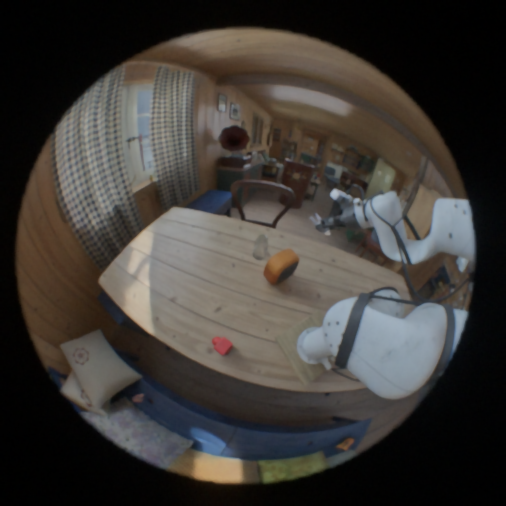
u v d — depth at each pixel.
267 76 0.615
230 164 1.809
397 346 0.052
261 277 0.550
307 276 0.565
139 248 0.610
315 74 0.366
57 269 0.286
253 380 0.297
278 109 2.196
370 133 1.337
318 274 0.575
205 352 0.346
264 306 0.467
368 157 2.921
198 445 0.169
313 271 0.585
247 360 0.340
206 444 0.185
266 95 1.345
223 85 0.827
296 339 0.372
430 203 0.506
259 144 3.257
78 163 0.220
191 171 1.240
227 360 0.336
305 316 0.443
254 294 0.498
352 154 3.331
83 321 0.480
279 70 0.469
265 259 0.616
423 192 0.600
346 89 0.397
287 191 0.889
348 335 0.114
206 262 0.583
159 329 0.372
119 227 0.705
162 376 0.701
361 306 0.121
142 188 0.806
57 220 0.245
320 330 0.295
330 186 4.440
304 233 2.037
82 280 0.509
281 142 3.946
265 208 2.466
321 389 0.257
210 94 0.867
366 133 1.484
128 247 0.609
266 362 0.337
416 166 0.941
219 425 0.297
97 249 0.543
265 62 0.347
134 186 0.830
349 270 0.600
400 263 1.142
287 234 0.751
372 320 0.097
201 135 1.211
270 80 0.658
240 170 1.718
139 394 0.320
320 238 1.992
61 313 0.276
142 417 0.199
